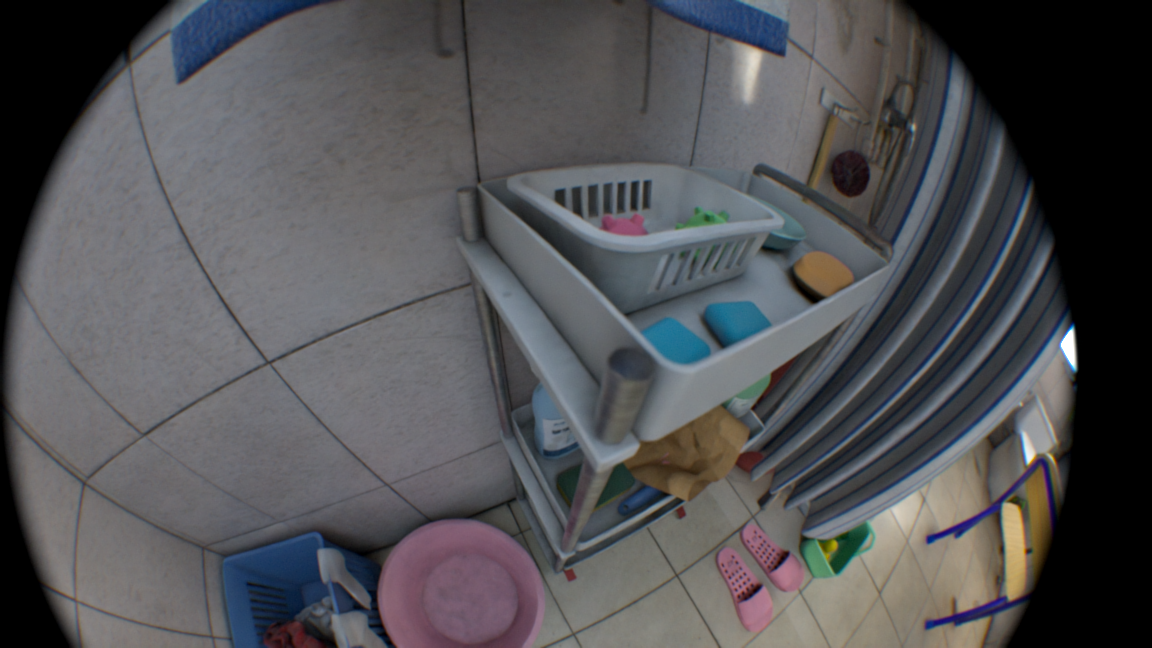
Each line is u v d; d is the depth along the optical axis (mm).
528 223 208
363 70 126
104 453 154
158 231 110
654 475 426
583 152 249
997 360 120
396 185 208
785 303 206
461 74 158
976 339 143
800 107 252
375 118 159
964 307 147
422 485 580
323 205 190
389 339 317
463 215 221
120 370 140
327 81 120
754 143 293
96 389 120
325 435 370
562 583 704
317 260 219
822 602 564
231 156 118
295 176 161
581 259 167
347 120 150
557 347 165
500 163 231
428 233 253
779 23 64
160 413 202
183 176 100
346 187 189
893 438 312
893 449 362
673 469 417
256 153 129
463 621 622
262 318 224
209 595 341
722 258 187
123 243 88
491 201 195
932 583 429
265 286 207
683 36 163
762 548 692
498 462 640
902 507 669
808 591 598
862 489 413
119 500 200
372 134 168
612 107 219
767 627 564
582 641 610
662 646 584
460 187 234
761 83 216
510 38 145
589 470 159
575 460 484
